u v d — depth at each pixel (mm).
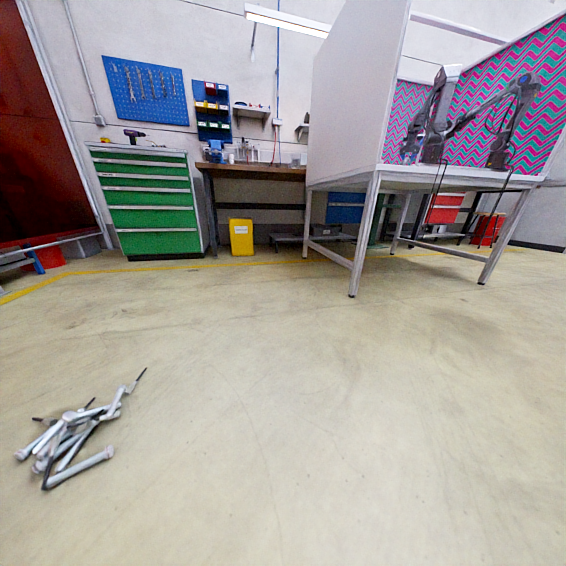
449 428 531
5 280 1408
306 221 1961
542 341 888
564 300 1294
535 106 1214
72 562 323
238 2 1809
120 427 516
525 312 1133
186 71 1910
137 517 370
